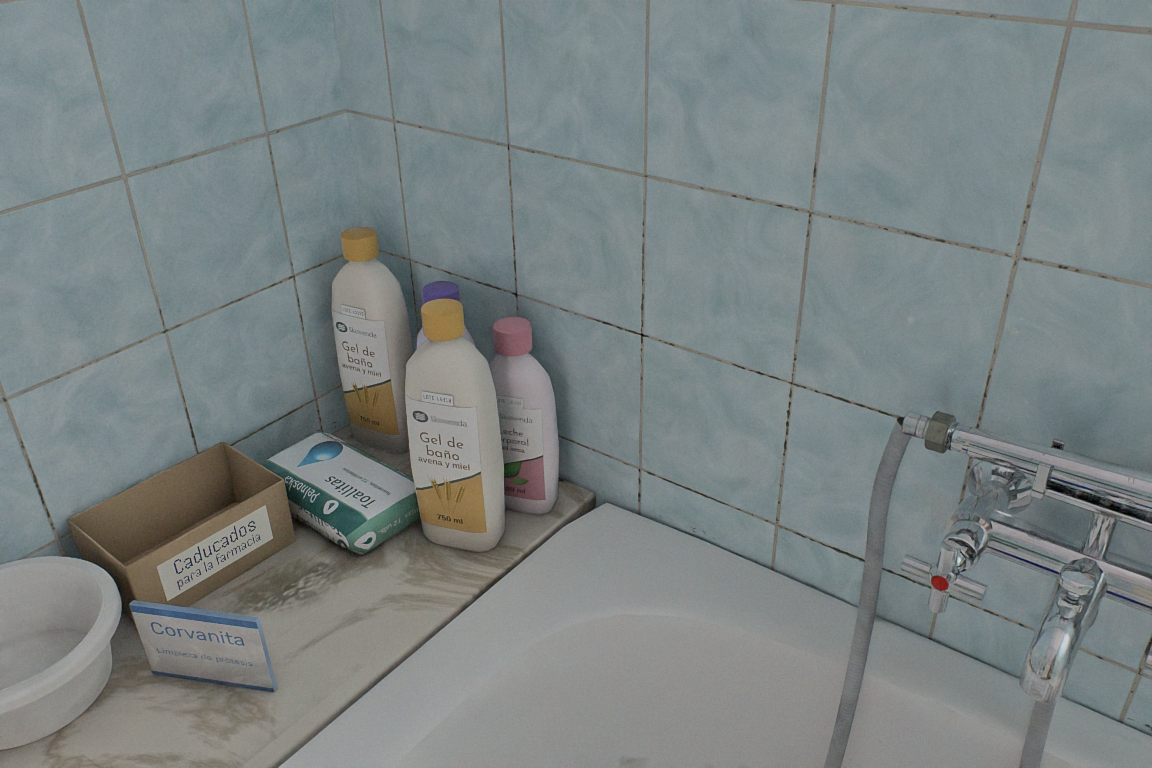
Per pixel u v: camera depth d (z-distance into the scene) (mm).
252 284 978
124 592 848
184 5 836
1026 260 654
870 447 792
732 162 758
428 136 951
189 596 878
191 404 962
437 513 922
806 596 879
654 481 962
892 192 690
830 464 823
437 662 819
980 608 793
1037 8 587
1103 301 635
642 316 881
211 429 990
